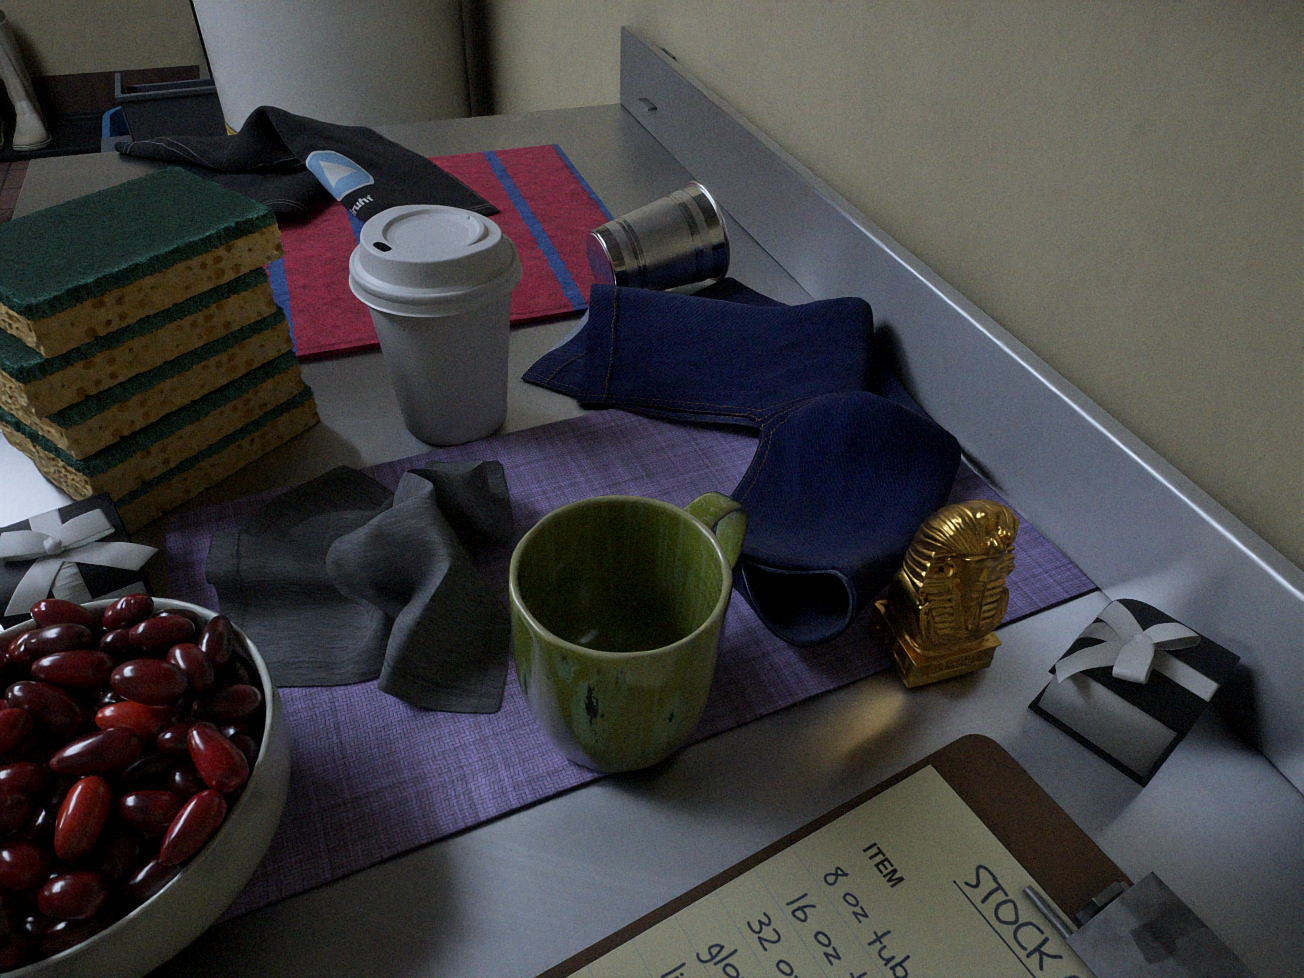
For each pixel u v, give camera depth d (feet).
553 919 1.124
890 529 1.588
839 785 1.275
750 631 1.467
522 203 2.624
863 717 1.361
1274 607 1.262
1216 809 1.266
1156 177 1.360
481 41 5.569
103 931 0.888
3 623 1.304
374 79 4.894
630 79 3.162
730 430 1.862
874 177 2.032
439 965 1.079
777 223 2.380
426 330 1.595
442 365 1.655
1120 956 1.072
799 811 1.243
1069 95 1.479
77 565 1.357
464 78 5.456
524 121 3.149
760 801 1.252
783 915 1.120
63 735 1.021
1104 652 1.292
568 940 1.105
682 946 1.088
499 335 1.692
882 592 1.540
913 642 1.359
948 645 1.358
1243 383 1.298
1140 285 1.427
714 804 1.247
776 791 1.264
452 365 1.660
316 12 4.603
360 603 1.427
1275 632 1.268
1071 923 1.124
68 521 1.372
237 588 1.435
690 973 1.066
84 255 1.411
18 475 1.701
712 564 1.216
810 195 2.194
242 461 1.731
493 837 1.201
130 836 0.955
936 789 1.256
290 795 1.227
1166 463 1.422
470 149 2.946
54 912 0.873
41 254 1.409
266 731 1.050
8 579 1.327
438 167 2.781
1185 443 1.411
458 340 1.624
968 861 1.180
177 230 1.484
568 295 2.240
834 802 1.255
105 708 1.020
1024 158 1.599
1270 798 1.282
